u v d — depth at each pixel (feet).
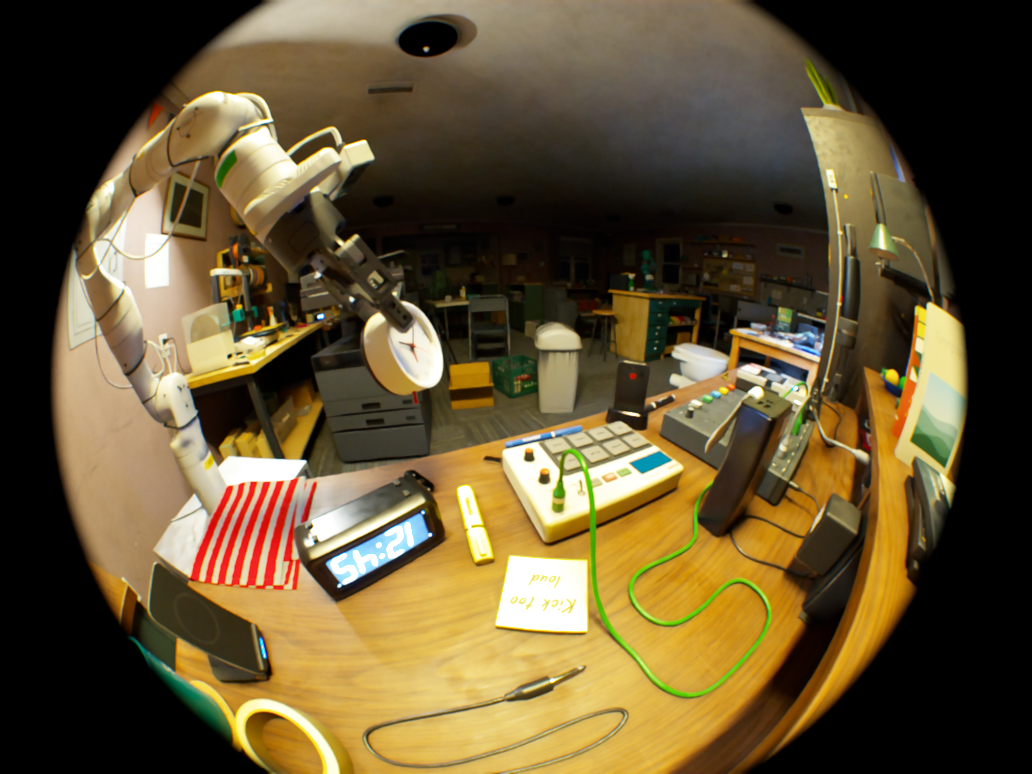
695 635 0.456
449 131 5.763
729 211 10.291
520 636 0.564
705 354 5.985
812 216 5.976
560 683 0.417
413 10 1.109
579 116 4.969
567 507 0.886
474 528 0.915
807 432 1.016
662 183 9.066
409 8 1.038
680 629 0.493
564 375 6.527
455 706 0.353
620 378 1.537
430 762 0.172
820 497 0.731
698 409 1.421
